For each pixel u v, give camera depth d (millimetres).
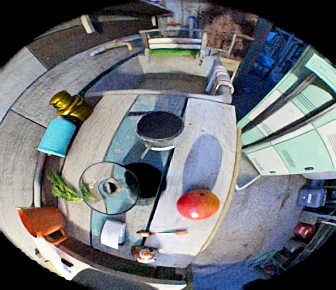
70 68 208
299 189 759
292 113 270
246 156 799
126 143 253
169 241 171
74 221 186
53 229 119
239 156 308
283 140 396
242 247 591
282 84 219
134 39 329
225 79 313
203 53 389
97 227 183
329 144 148
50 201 204
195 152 239
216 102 283
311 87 114
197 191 172
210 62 466
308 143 256
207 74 593
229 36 378
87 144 259
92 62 276
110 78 409
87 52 205
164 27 387
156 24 320
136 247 157
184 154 238
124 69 458
